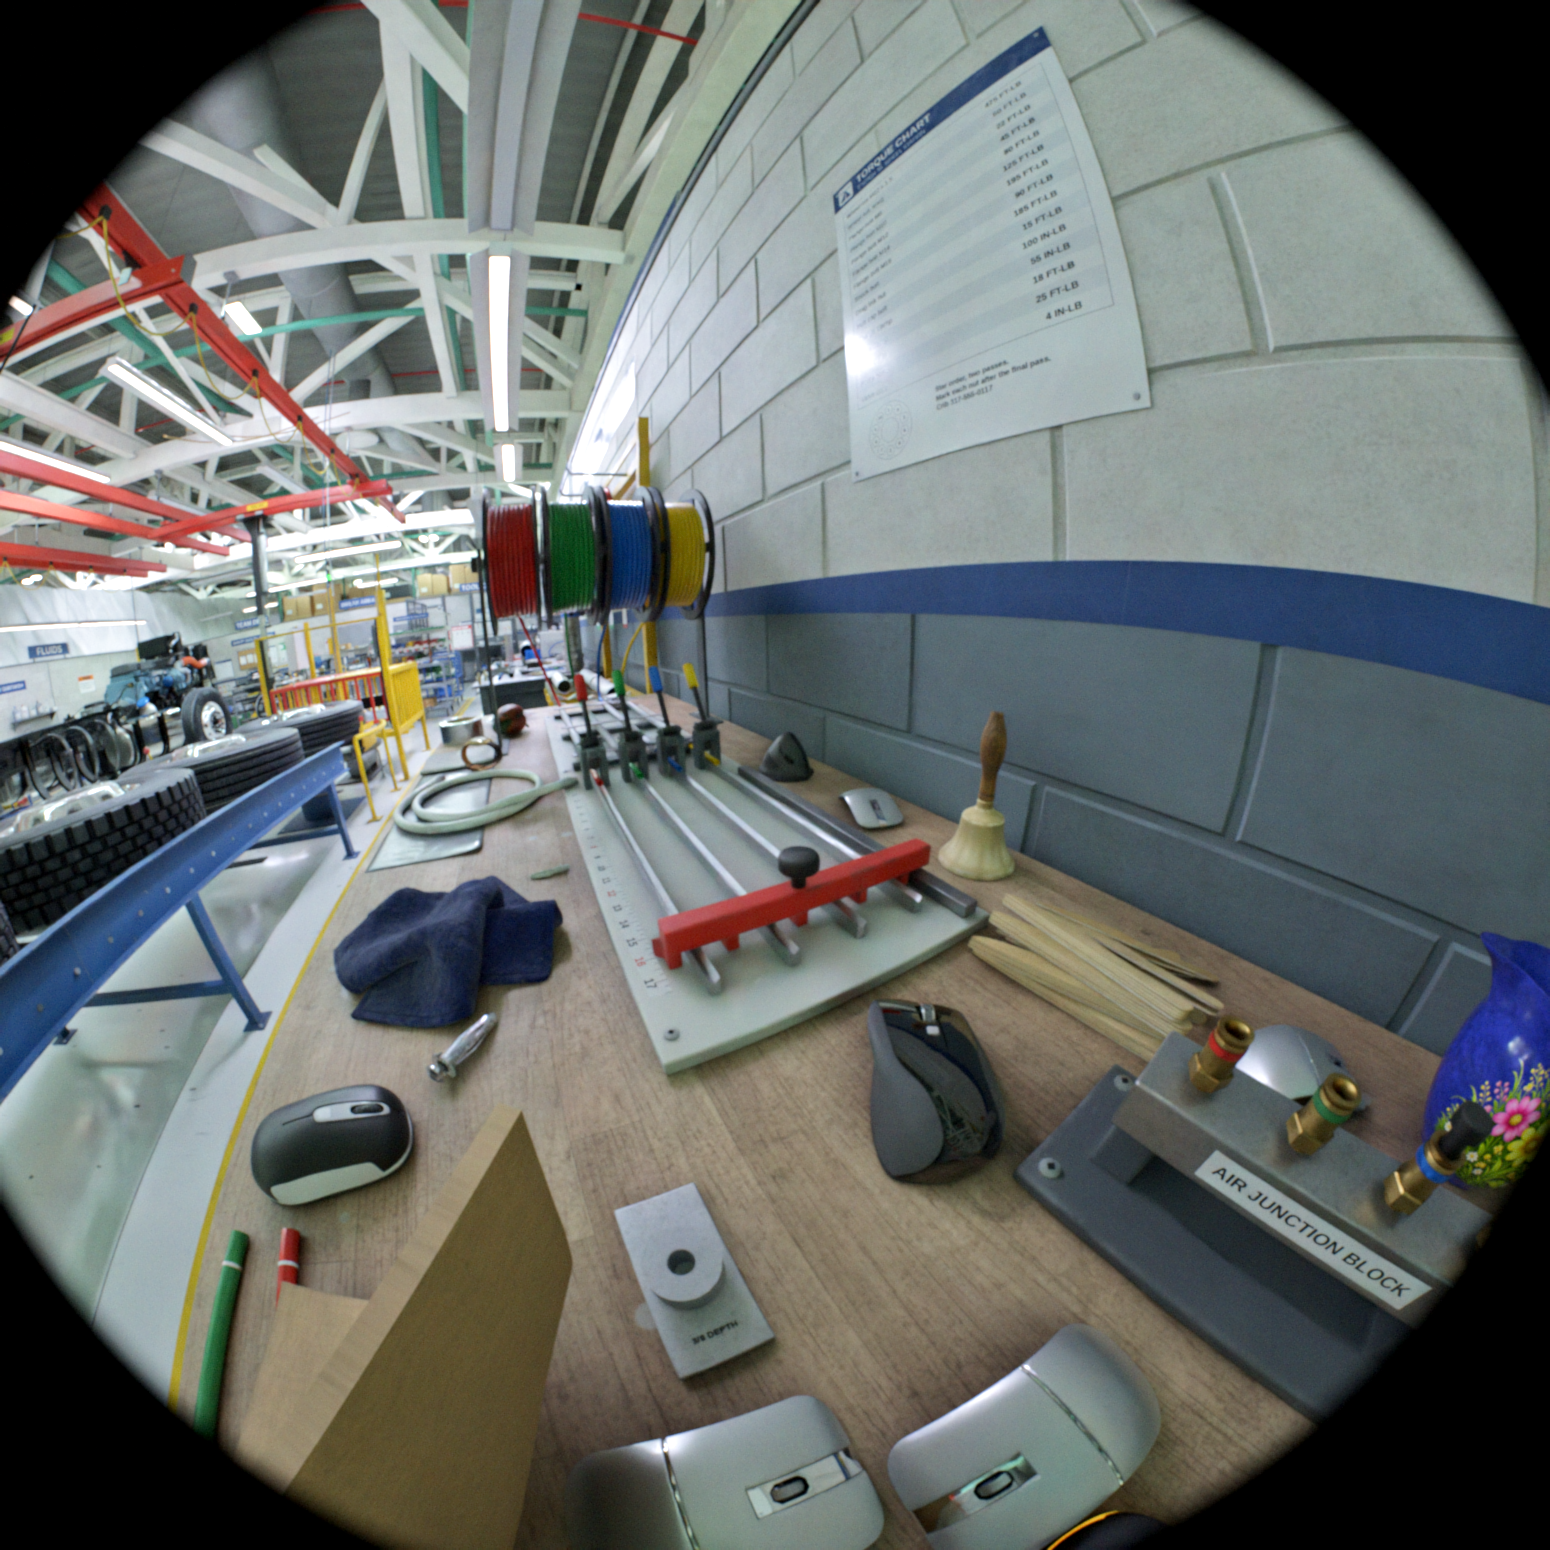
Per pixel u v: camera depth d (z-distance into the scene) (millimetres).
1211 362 203
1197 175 119
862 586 659
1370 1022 148
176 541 4055
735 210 691
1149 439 274
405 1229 124
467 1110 197
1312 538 184
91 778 2193
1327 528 172
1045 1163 153
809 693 837
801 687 857
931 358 441
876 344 507
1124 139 141
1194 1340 58
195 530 3681
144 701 3019
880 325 489
